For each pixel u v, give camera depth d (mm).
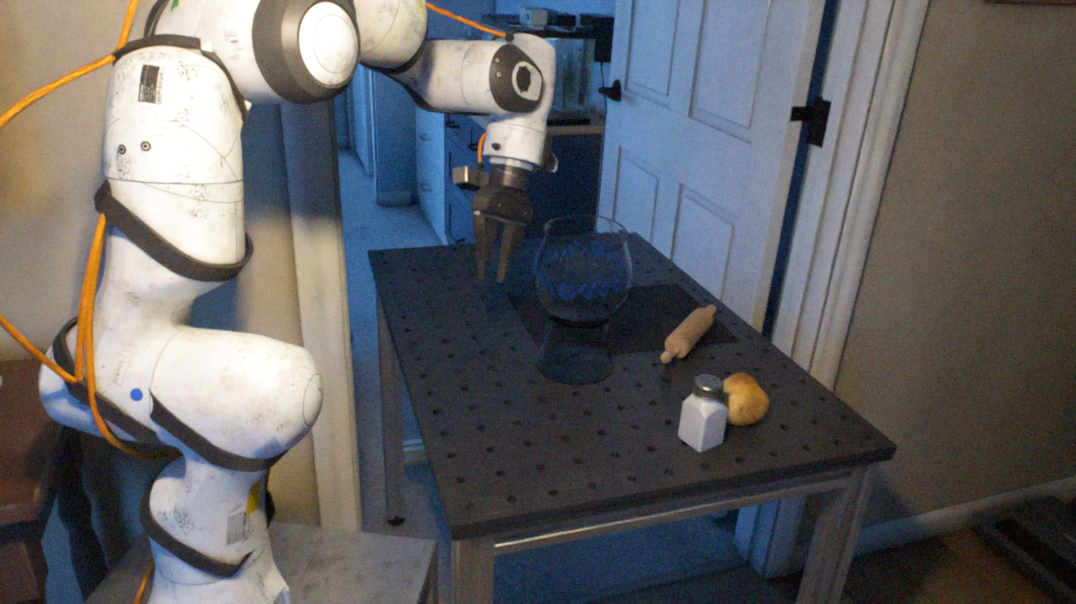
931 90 1373
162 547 723
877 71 1316
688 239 1969
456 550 922
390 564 960
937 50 1340
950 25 1327
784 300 1615
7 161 937
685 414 1033
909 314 1600
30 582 839
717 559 1852
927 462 1841
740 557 1858
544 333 1316
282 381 657
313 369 694
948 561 1884
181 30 662
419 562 966
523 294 1468
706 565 1828
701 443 1019
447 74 1011
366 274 3324
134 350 653
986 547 1937
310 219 1078
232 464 673
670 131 2003
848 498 1097
